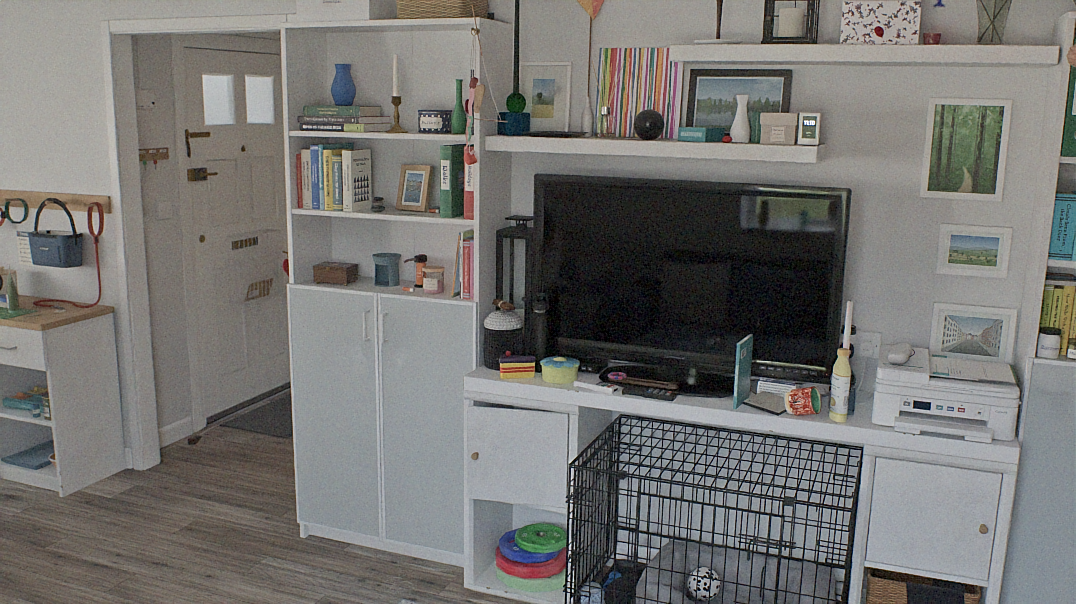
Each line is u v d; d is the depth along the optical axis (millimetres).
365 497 3649
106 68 4091
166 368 4784
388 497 3609
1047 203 2606
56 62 4213
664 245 3130
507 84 3384
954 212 2961
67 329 4103
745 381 2998
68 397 4141
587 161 3378
